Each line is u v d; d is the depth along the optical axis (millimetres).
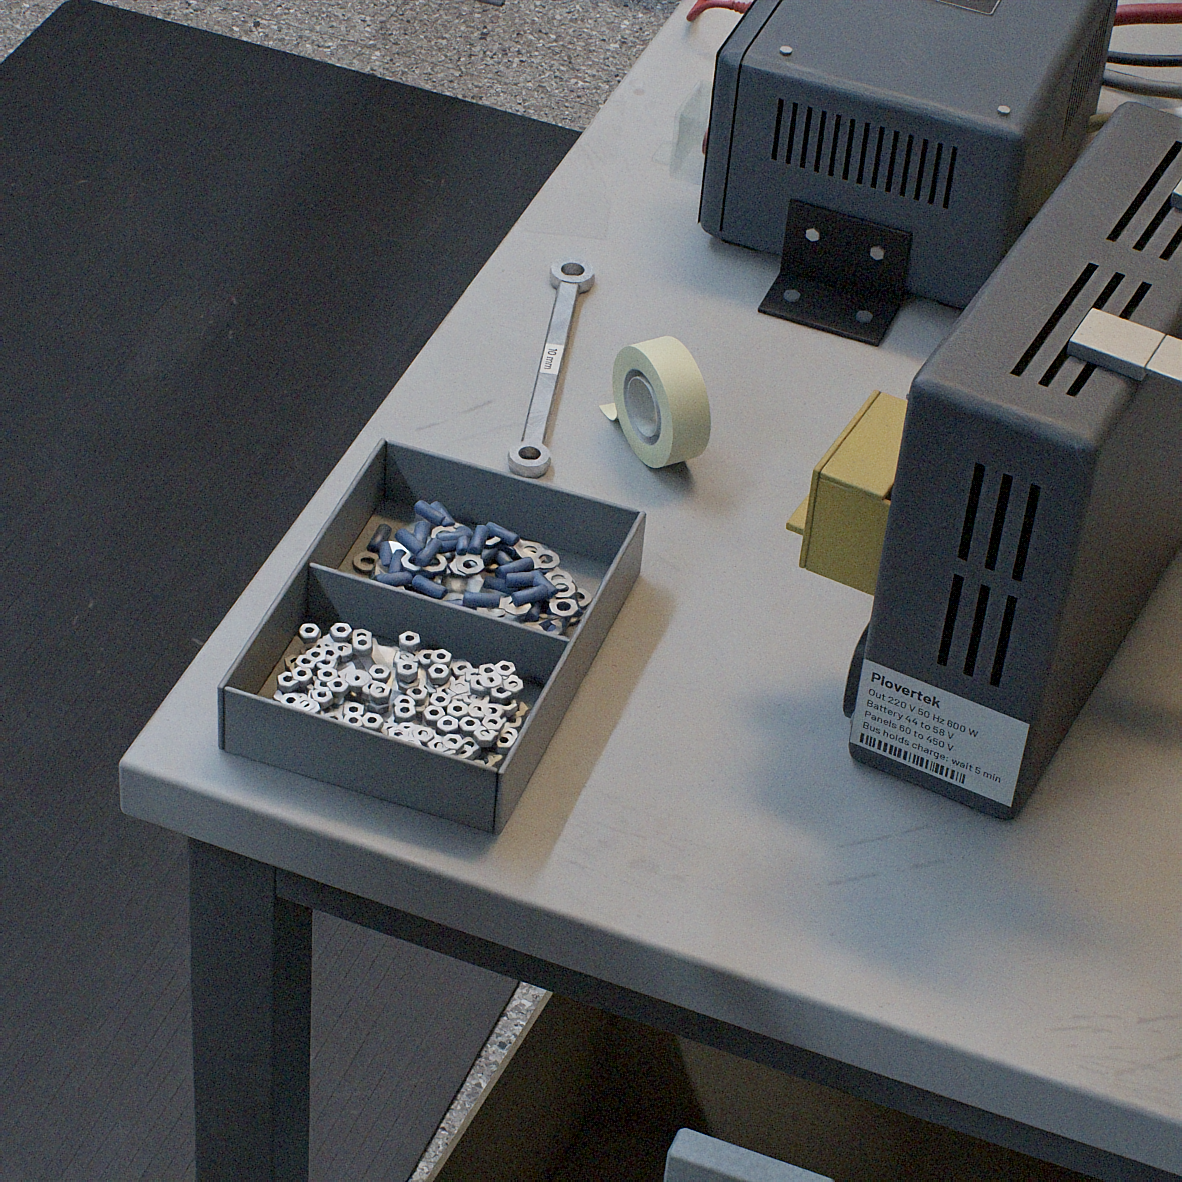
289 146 3004
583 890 1246
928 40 1501
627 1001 1284
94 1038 2207
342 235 2905
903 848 1272
